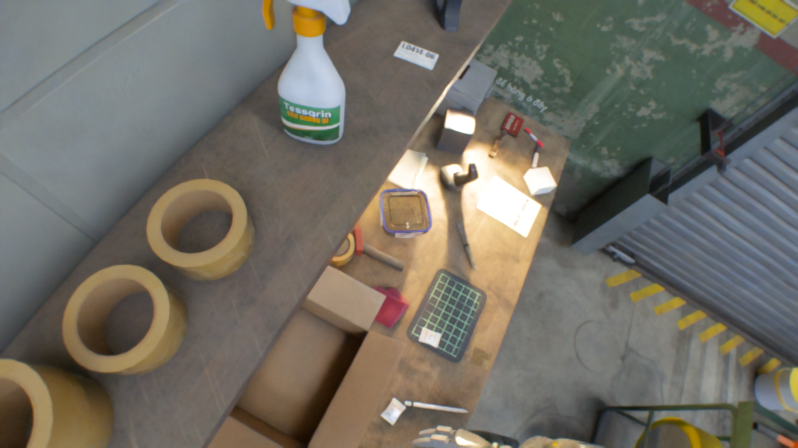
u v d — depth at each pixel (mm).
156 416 314
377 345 767
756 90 1174
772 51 1052
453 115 1213
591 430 1742
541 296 2027
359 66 563
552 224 2261
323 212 441
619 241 2153
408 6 662
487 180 1272
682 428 1357
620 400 1839
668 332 2080
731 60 1150
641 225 1956
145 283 321
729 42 1110
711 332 2142
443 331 1008
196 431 316
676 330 2098
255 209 426
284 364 893
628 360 1951
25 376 229
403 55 593
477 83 1249
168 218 365
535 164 1329
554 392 1799
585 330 1984
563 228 2265
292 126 453
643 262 2176
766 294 1837
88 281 310
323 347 929
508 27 1508
